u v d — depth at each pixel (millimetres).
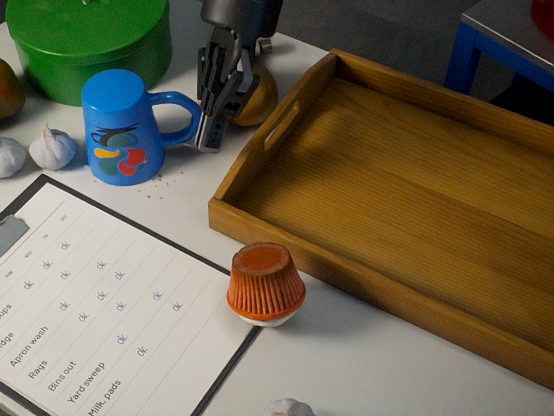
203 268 805
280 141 898
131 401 714
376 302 769
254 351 749
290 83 984
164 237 833
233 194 836
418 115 931
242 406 714
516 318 755
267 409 681
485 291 775
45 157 872
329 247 813
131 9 943
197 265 807
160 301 781
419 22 2212
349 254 807
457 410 707
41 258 817
